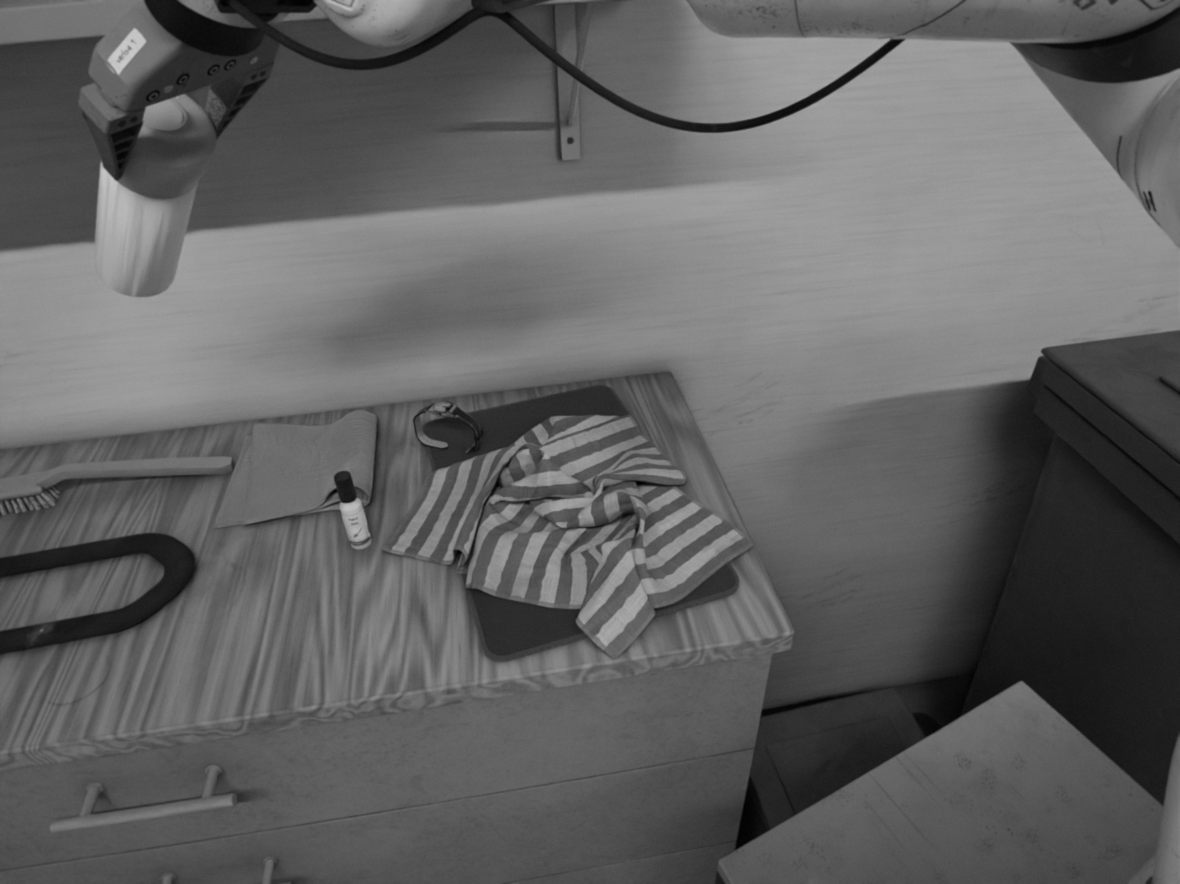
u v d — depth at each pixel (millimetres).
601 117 858
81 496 892
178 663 697
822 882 567
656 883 1017
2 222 818
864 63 363
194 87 424
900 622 1534
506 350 1017
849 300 1057
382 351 988
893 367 1140
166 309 907
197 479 911
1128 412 842
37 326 893
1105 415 869
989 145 953
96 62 385
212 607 750
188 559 790
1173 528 802
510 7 329
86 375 940
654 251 966
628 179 906
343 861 851
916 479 1293
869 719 1221
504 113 839
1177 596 831
